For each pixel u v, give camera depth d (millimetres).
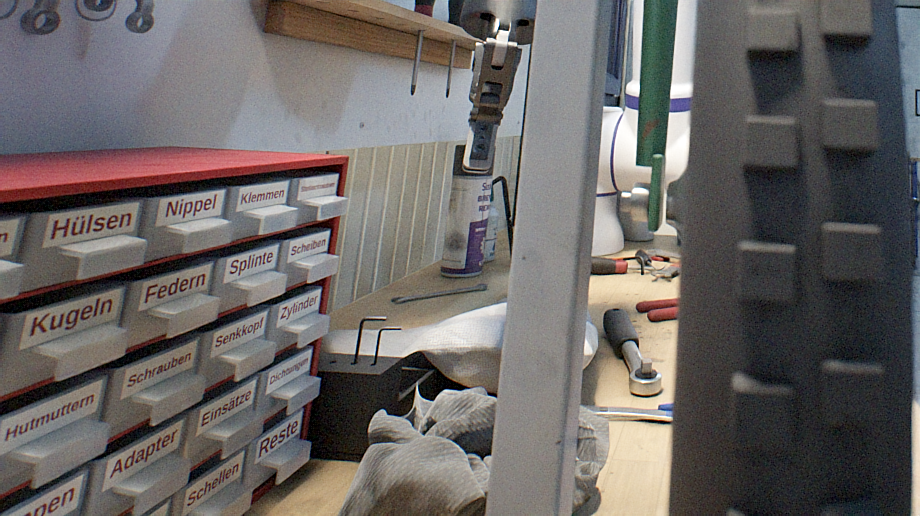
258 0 649
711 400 101
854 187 104
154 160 413
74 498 310
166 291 356
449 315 837
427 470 404
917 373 2937
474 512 410
